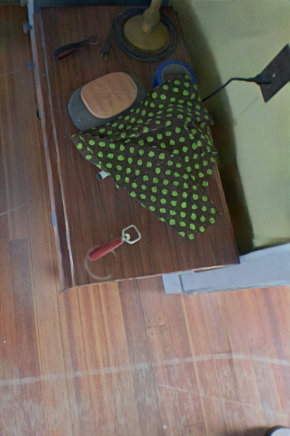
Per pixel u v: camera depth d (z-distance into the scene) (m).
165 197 0.845
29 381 1.377
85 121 0.841
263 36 0.770
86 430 1.353
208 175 0.884
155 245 0.821
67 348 1.428
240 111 0.894
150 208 0.830
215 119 1.021
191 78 0.920
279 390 1.483
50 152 0.877
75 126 0.874
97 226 0.816
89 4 1.061
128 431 1.370
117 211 0.832
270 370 1.502
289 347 1.540
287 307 1.589
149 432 1.378
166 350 1.473
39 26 0.976
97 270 0.788
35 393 1.368
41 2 1.027
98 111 0.827
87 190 0.838
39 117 1.674
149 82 0.943
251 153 0.868
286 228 0.769
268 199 0.821
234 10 0.864
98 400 1.389
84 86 0.845
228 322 1.538
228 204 0.999
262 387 1.478
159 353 1.467
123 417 1.382
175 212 0.837
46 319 1.448
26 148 1.644
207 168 0.889
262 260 0.839
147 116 0.903
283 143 0.750
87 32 0.963
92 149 0.837
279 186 0.778
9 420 1.329
